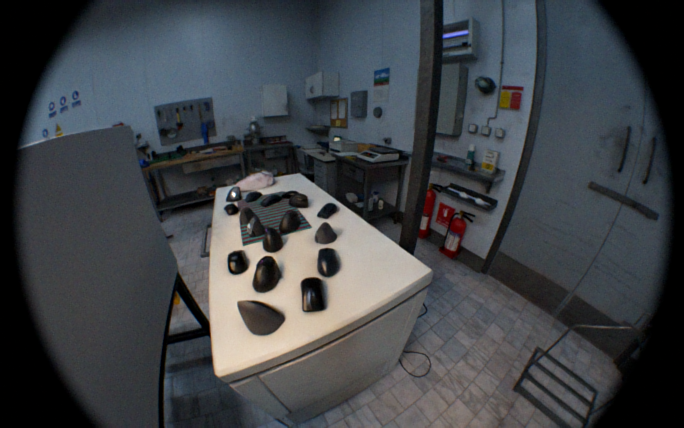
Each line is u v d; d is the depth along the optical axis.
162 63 2.112
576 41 0.591
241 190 1.218
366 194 2.119
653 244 0.414
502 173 1.345
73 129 1.585
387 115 2.320
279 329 0.423
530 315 1.194
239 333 0.401
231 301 0.484
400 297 0.540
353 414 0.783
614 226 0.690
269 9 2.539
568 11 0.521
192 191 3.118
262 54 2.871
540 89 0.941
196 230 2.376
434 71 0.554
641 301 0.451
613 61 0.427
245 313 0.399
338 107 3.204
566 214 0.999
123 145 0.468
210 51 2.431
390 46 1.935
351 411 0.798
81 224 0.258
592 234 0.838
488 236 1.566
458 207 1.793
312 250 0.704
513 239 1.406
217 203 1.066
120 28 1.427
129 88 1.971
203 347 1.049
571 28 0.573
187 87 2.496
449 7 1.211
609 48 0.409
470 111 1.445
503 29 0.944
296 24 2.882
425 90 0.595
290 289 0.539
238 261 0.588
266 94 3.008
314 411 0.694
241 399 0.803
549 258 1.144
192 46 2.246
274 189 1.259
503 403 0.696
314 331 0.424
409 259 0.657
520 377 0.794
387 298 0.515
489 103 1.283
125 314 0.340
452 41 1.317
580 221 0.911
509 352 0.975
